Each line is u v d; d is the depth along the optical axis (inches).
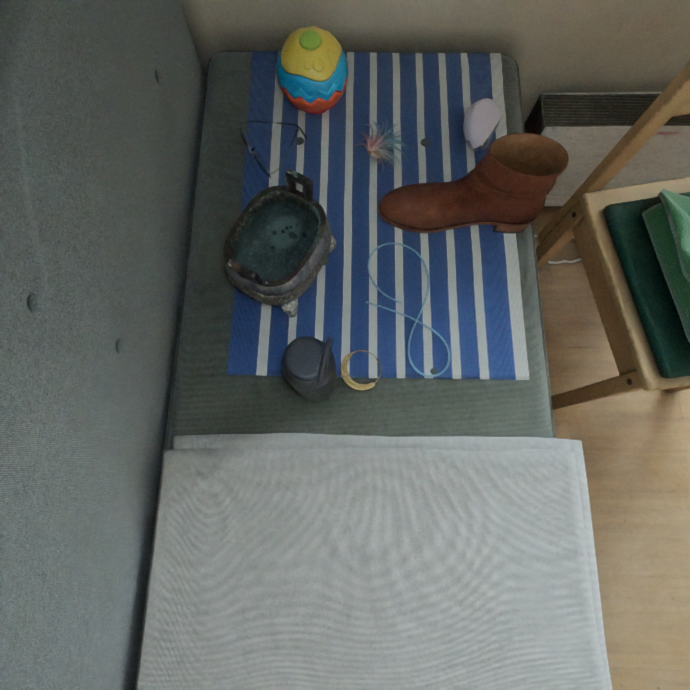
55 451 20.04
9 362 17.26
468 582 27.52
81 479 22.04
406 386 30.80
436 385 30.81
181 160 34.50
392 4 36.00
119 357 25.43
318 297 32.44
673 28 37.98
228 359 31.26
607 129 39.65
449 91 37.07
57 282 19.98
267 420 30.20
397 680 26.21
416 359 31.21
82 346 21.89
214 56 38.42
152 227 29.48
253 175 35.06
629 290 31.76
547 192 28.89
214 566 27.74
